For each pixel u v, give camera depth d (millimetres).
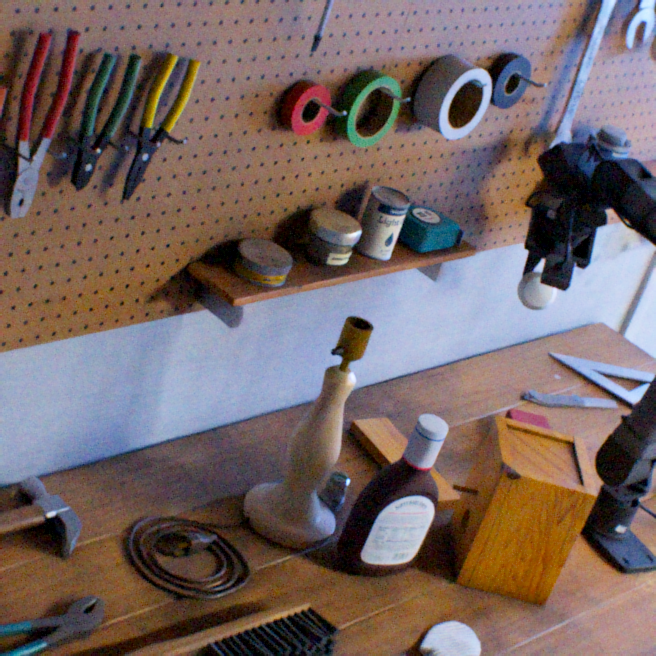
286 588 2329
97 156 2054
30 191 2005
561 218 2660
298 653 2188
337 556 2425
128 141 2114
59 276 2159
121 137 2102
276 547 2400
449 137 2486
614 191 2582
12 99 1946
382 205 2465
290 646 2174
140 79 2071
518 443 2452
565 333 3230
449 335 2968
